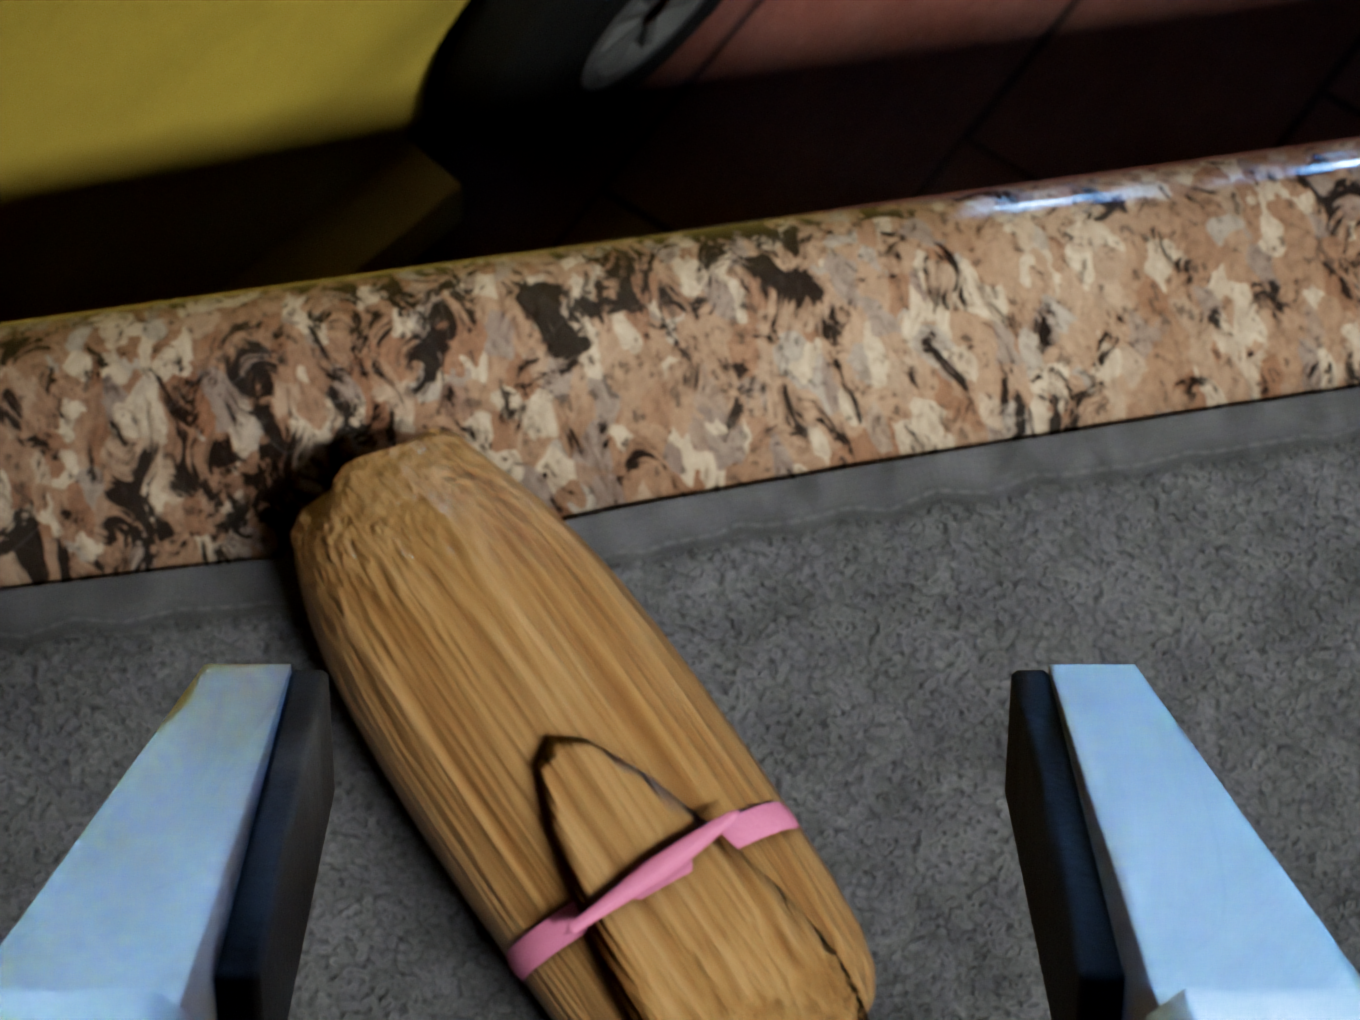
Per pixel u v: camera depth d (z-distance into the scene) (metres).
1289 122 1.530
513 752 0.456
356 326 0.510
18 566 0.495
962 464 0.504
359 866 0.481
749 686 0.492
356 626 0.466
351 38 1.257
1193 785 0.154
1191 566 0.502
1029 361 0.514
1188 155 1.522
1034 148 1.519
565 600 0.466
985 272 0.518
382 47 1.294
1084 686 0.167
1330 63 1.540
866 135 1.516
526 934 0.452
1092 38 1.537
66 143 1.116
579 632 0.463
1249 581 0.502
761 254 0.519
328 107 1.301
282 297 0.516
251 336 0.509
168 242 1.279
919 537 0.501
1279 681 0.497
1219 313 0.518
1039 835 0.157
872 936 0.483
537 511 0.477
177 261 1.306
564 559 0.471
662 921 0.445
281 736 0.162
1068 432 0.511
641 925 0.445
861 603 0.497
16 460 0.500
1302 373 0.516
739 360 0.511
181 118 1.183
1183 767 0.156
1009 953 0.483
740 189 1.504
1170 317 0.518
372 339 0.509
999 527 0.502
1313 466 0.508
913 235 0.521
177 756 0.157
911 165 1.513
